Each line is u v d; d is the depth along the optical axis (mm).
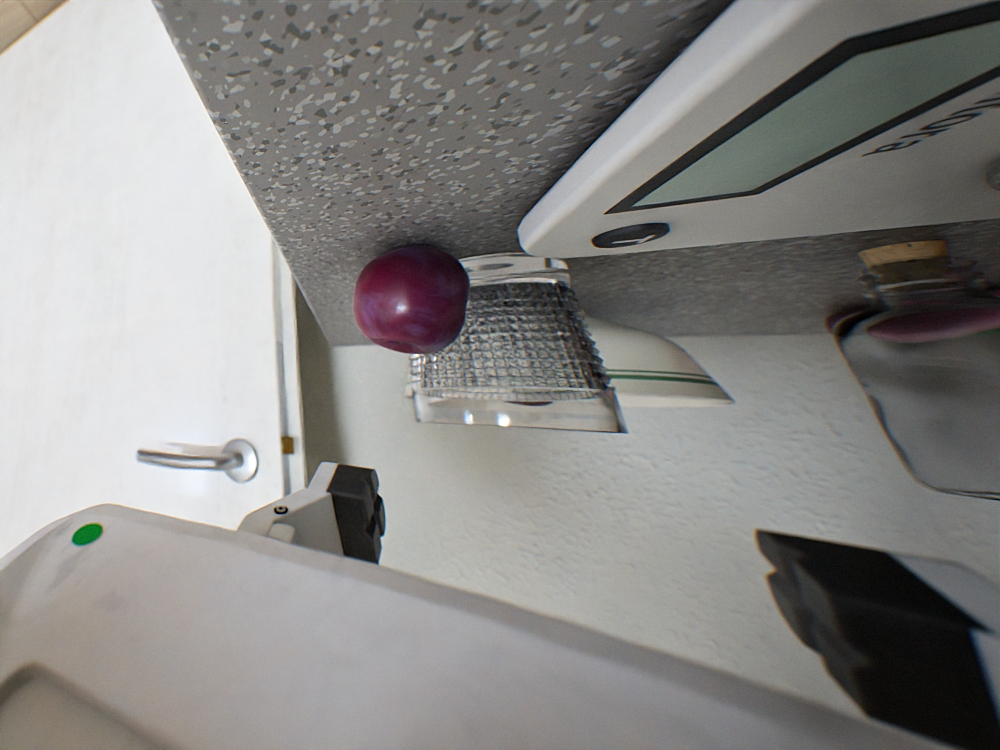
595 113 132
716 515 561
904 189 146
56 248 873
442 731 55
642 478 586
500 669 60
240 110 127
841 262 246
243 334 575
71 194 886
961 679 73
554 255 190
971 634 72
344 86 118
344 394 733
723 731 53
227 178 654
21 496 757
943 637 73
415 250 210
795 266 251
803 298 304
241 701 61
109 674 69
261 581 79
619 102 128
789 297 303
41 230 920
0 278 970
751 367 580
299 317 796
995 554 509
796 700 56
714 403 310
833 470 544
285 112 127
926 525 522
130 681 67
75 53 996
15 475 780
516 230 205
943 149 128
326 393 744
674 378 275
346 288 294
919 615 73
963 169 137
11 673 74
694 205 150
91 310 767
